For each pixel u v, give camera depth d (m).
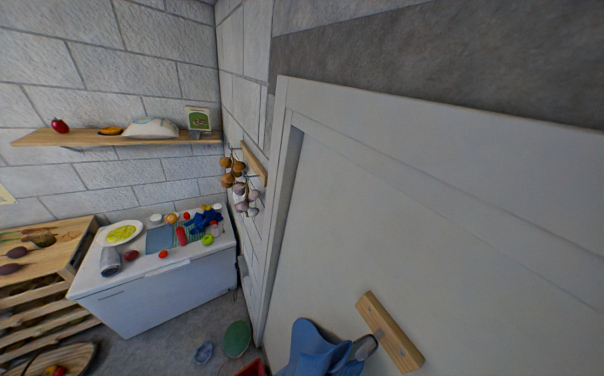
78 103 0.915
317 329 0.490
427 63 0.159
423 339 0.227
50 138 0.818
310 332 0.493
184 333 1.399
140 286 1.069
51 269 0.905
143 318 1.250
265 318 1.073
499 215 0.125
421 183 0.167
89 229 1.277
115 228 1.191
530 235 0.114
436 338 0.213
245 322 1.389
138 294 1.097
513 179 0.115
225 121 1.198
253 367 1.228
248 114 0.685
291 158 0.434
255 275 1.042
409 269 0.230
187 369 1.240
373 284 0.288
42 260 0.933
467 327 0.184
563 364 0.134
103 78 0.911
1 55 0.733
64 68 0.832
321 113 0.275
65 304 1.061
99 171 1.118
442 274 0.197
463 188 0.138
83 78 0.879
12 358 1.080
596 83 0.094
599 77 0.093
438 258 0.198
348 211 0.314
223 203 1.641
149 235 1.215
